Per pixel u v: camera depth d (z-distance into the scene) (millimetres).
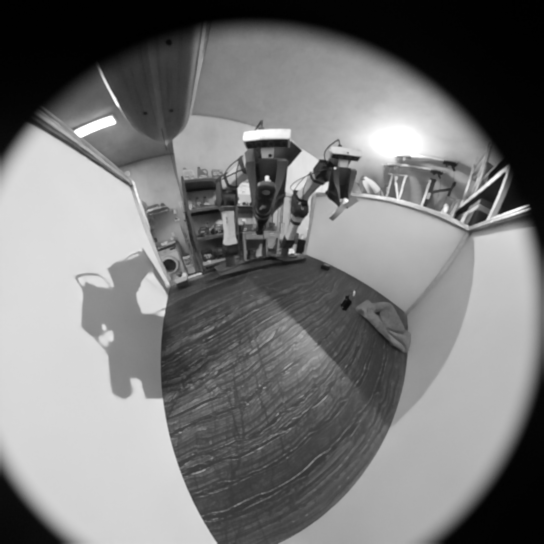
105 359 87
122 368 114
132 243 221
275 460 104
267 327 332
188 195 1034
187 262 2231
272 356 265
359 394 164
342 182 142
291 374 229
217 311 389
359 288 512
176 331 326
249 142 69
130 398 100
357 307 378
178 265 2111
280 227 2148
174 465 77
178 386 205
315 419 151
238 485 69
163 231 1813
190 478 68
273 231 1709
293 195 374
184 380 218
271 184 86
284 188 150
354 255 561
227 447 124
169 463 73
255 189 148
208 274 632
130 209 185
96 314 89
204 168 816
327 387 195
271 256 786
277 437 137
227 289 492
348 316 350
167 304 437
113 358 103
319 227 694
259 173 136
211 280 551
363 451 73
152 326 273
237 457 110
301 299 426
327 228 640
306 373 227
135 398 110
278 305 402
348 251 589
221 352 276
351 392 173
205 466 91
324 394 185
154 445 80
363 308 374
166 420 145
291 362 250
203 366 247
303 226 2417
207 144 530
